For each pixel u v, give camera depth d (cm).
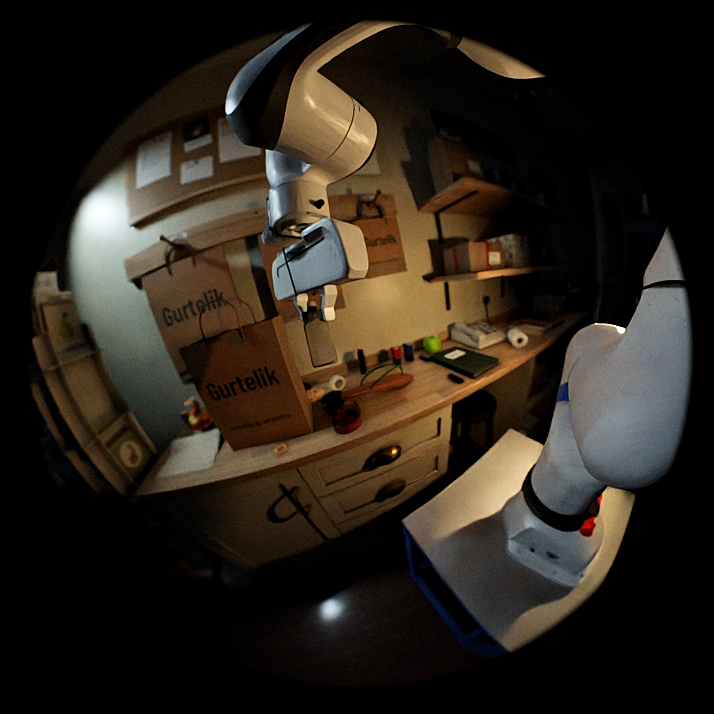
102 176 22.7
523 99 44.7
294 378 46.6
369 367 78.6
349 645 32.6
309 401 55.3
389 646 30.8
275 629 37.5
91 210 25.7
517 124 65.5
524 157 74.8
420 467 57.9
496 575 17.7
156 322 46.0
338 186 56.3
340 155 15.9
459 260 62.2
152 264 42.5
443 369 63.2
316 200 20.4
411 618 40.7
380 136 53.3
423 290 78.7
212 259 47.5
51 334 16.9
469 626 31.0
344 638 35.6
